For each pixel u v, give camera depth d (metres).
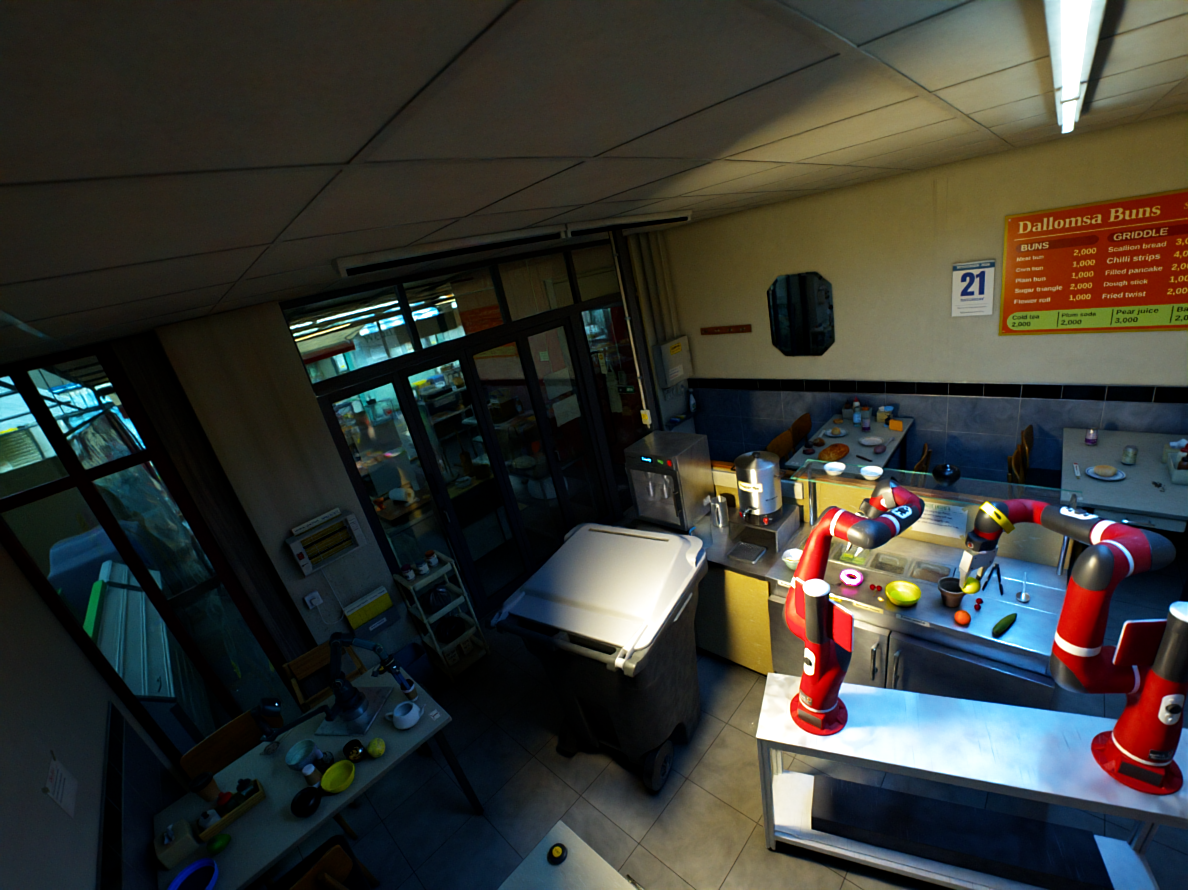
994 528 1.554
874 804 1.859
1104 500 2.516
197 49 0.373
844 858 1.819
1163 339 2.819
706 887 1.923
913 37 0.706
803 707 1.713
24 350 1.739
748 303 4.749
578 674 2.248
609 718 2.454
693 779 2.384
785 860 1.949
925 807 1.799
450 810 2.483
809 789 2.069
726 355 5.167
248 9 0.344
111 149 0.491
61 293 1.051
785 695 1.858
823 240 4.028
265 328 2.553
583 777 2.522
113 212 0.670
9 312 1.079
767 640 2.656
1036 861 1.546
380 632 3.223
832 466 2.468
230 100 0.467
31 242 0.686
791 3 0.532
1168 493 2.435
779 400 4.944
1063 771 1.351
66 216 0.631
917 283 3.676
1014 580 1.988
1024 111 1.573
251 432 2.564
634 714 2.177
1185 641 1.104
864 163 2.354
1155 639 1.167
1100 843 1.609
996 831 1.660
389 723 2.204
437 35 0.451
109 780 1.772
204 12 0.333
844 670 1.603
